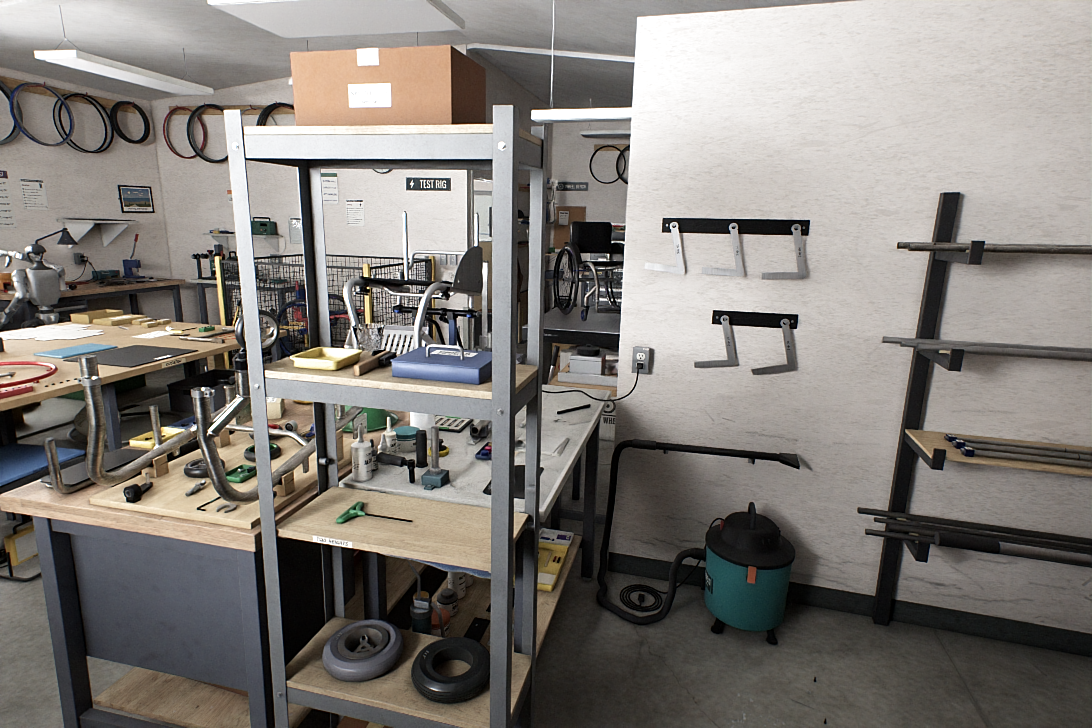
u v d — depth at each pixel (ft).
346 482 5.673
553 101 28.389
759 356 8.358
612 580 9.378
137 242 22.556
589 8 14.322
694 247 8.278
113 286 19.366
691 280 8.378
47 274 16.643
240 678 5.503
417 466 6.038
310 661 5.185
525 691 5.072
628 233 8.464
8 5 13.945
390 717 4.770
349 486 5.649
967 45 7.080
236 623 5.380
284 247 22.525
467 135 3.665
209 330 13.334
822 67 7.474
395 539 4.572
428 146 3.741
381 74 3.845
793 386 8.326
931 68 7.206
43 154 19.319
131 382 13.931
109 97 21.209
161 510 5.008
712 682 7.391
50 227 19.650
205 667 5.585
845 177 7.651
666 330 8.608
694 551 8.459
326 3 10.691
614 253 17.192
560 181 30.969
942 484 8.110
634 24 15.045
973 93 7.156
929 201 7.480
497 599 4.284
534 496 4.970
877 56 7.312
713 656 7.823
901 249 7.659
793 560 7.960
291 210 22.131
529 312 4.653
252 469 5.662
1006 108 7.109
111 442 9.973
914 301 7.743
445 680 4.805
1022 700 7.325
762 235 8.030
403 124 3.873
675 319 8.543
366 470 5.683
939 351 7.148
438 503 5.152
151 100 22.598
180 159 22.865
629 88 22.887
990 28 6.999
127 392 13.752
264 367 4.487
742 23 7.593
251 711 5.309
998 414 7.773
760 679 7.465
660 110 8.033
